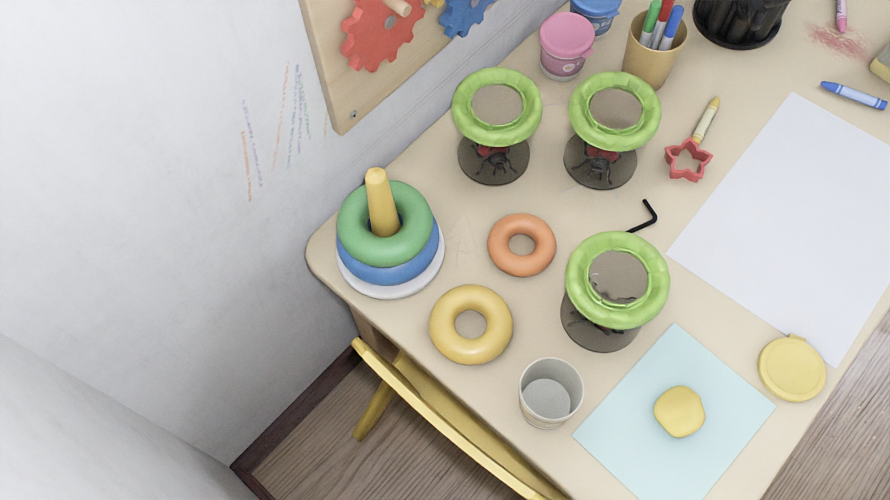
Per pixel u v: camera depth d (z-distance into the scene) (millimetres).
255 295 846
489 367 761
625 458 716
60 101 477
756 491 702
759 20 817
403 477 1176
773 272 804
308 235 856
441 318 757
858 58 937
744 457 716
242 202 709
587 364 761
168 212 632
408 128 884
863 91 913
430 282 801
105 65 487
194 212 660
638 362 759
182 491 641
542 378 752
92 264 598
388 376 702
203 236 694
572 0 908
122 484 486
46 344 615
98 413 620
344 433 1209
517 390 750
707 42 952
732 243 821
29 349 602
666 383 749
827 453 1182
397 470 1181
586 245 702
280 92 649
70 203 538
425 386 952
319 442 1203
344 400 1233
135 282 657
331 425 1215
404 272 761
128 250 622
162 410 844
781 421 731
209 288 759
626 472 710
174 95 552
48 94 467
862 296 790
